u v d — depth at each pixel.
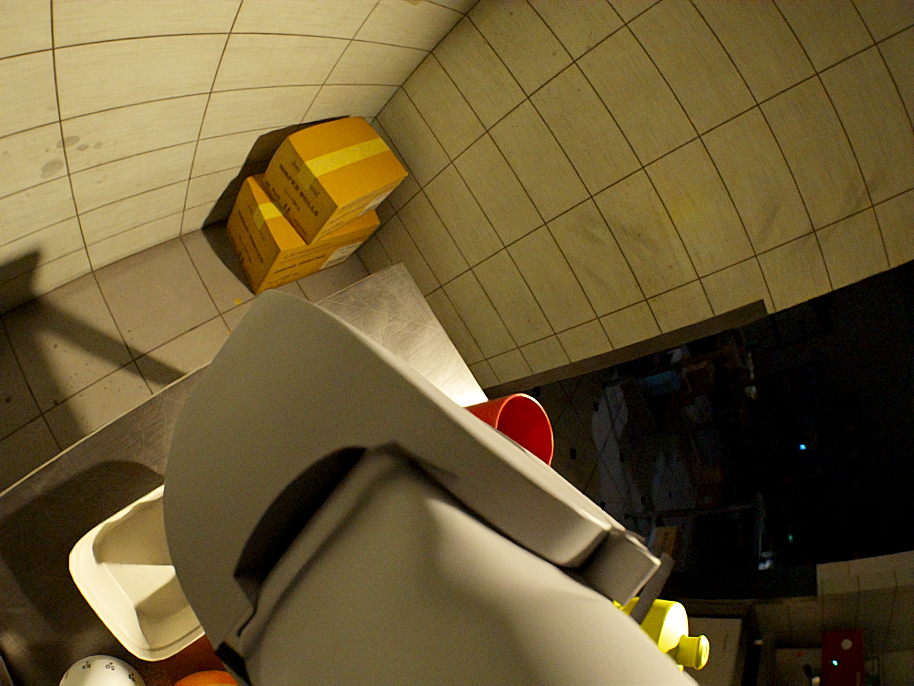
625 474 2.356
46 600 0.121
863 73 0.403
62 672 0.107
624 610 0.180
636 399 2.811
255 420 0.076
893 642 0.701
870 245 0.530
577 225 0.933
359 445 0.066
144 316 0.872
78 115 0.395
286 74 0.685
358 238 1.203
